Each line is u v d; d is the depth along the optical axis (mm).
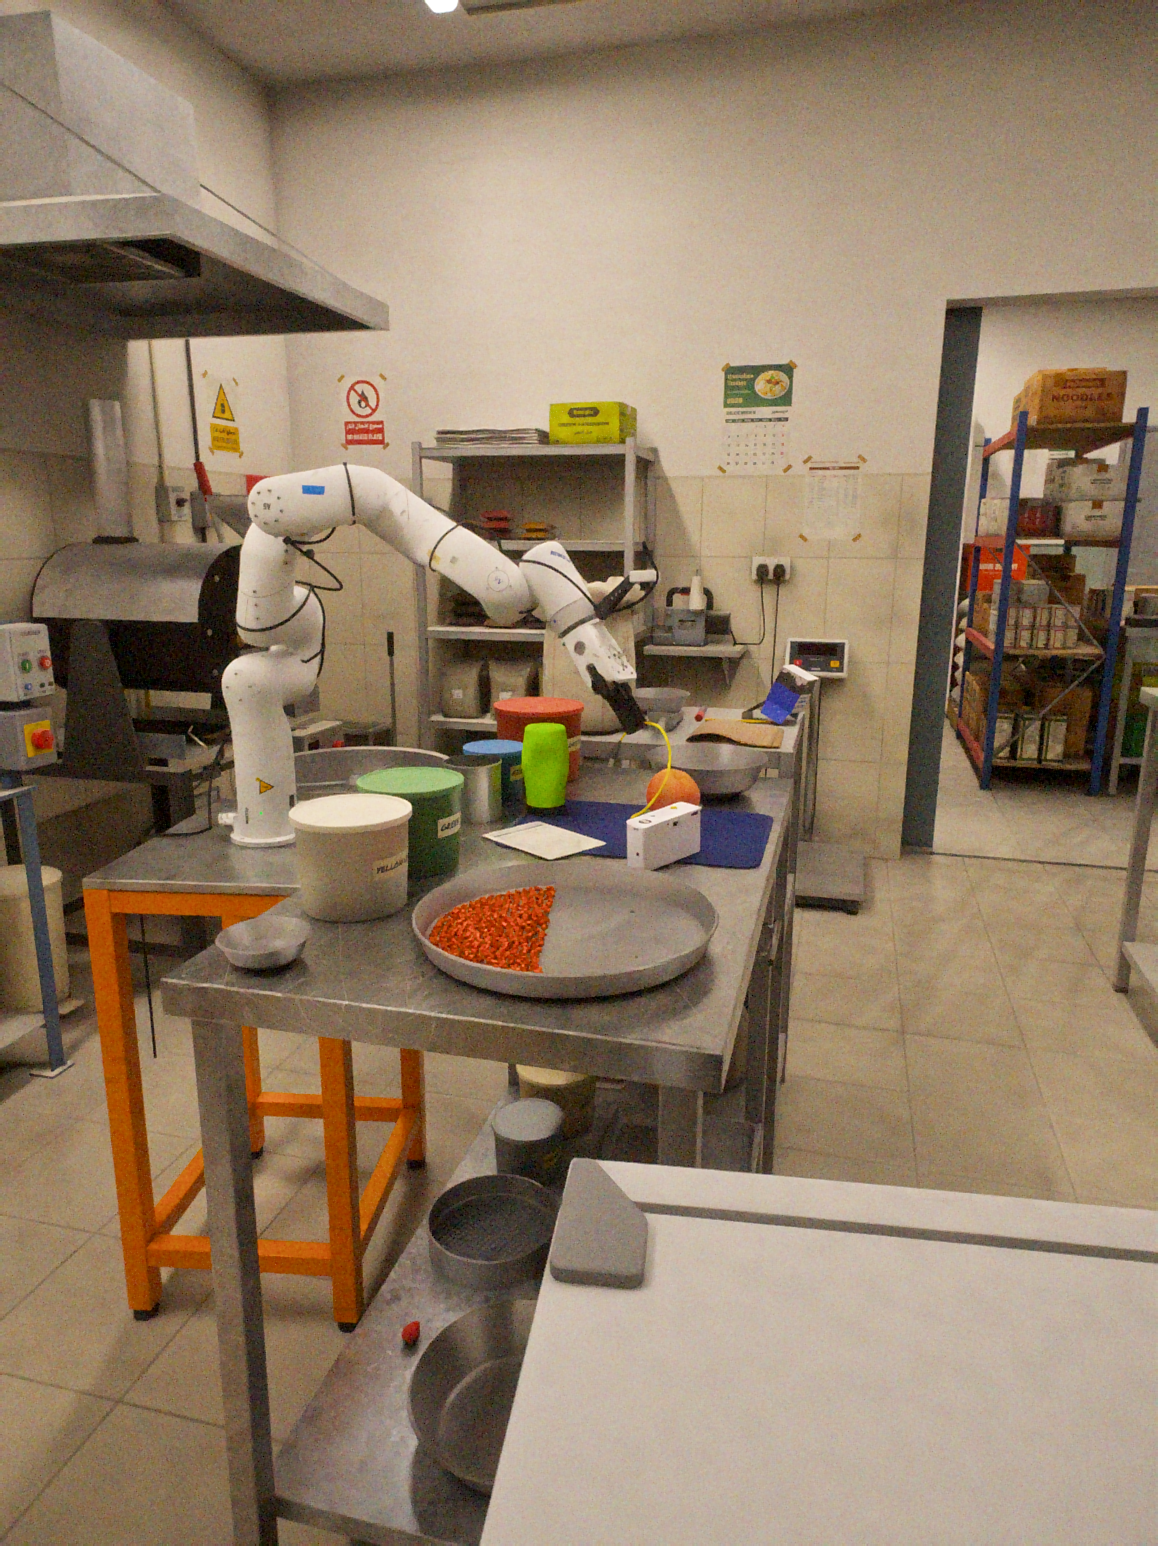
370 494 1437
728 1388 512
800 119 3553
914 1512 450
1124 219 3374
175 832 1727
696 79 3609
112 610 2703
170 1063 2466
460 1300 1443
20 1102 2300
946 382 3762
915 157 3488
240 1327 1063
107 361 3254
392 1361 1339
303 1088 2355
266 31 3562
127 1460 1424
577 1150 1791
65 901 3217
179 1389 1537
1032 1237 623
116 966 1524
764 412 3791
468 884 1163
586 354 3914
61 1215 1923
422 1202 1957
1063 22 3303
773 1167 2070
